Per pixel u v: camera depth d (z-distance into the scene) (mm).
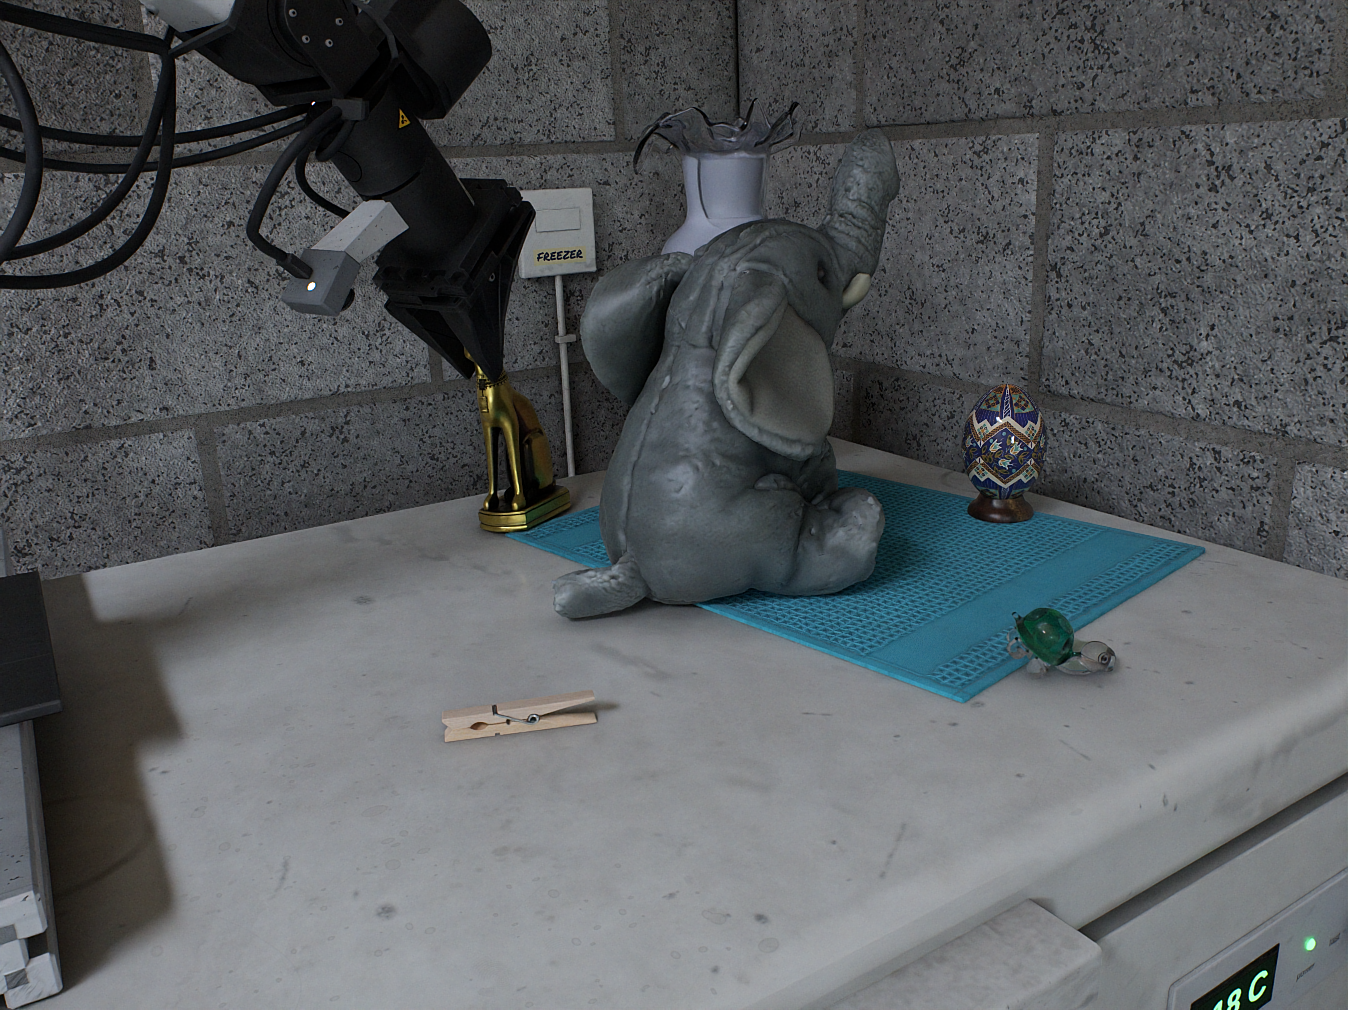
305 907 400
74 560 959
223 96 936
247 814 460
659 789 467
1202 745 488
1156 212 812
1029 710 521
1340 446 732
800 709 530
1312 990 604
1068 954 393
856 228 674
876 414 1114
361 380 1058
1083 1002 398
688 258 654
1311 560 763
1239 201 758
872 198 677
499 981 360
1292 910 560
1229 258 772
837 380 1158
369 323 1049
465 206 696
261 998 356
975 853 418
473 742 511
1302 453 755
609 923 385
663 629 628
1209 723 503
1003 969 387
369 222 652
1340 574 748
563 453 1195
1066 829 436
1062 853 432
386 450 1087
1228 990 538
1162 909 491
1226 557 704
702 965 363
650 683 563
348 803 465
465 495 1144
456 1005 350
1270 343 758
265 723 537
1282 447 767
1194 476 827
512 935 381
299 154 643
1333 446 737
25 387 908
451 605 674
